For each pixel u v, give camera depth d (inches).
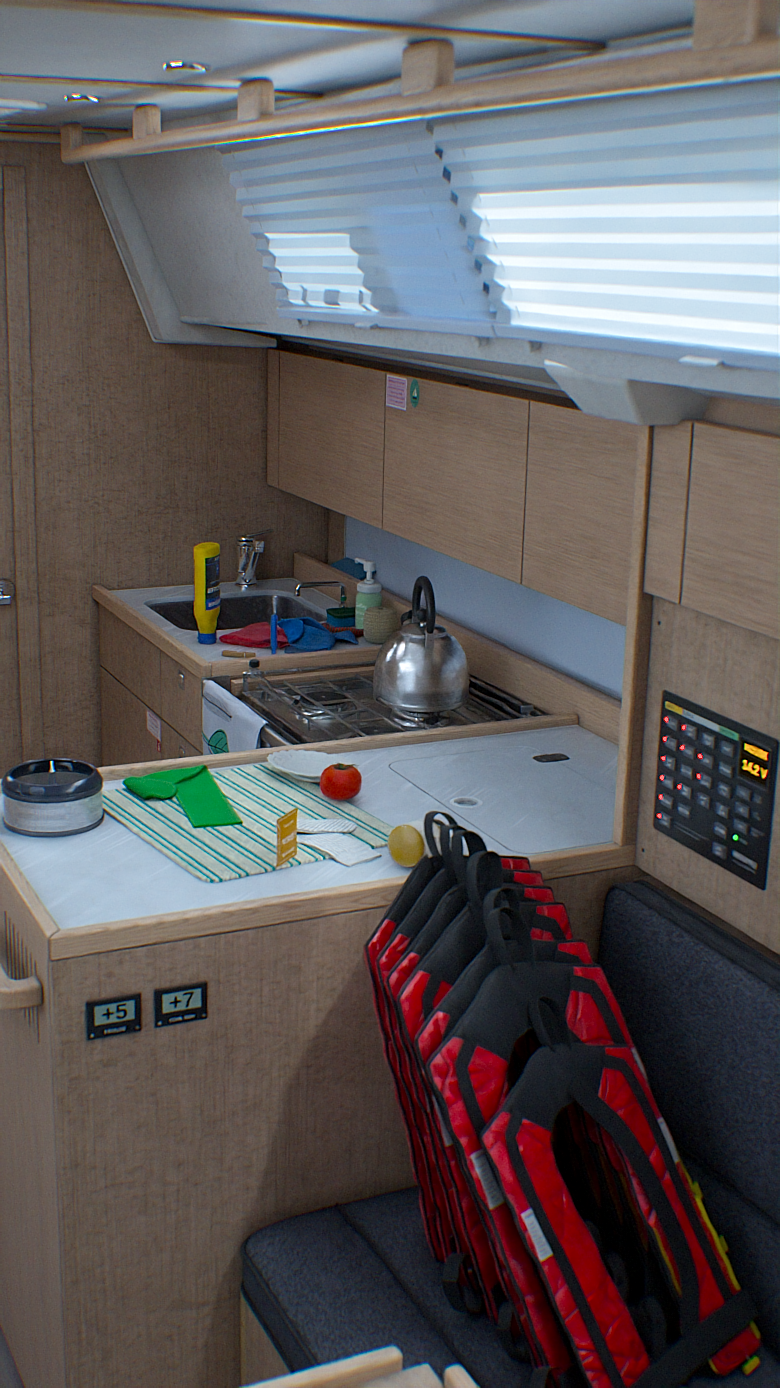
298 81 90.87
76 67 85.29
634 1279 80.03
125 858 92.12
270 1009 86.31
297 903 85.36
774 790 81.97
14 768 97.39
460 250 89.96
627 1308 74.55
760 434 79.46
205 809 99.04
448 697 123.22
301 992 86.87
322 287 112.33
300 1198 90.29
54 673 158.94
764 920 83.75
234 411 160.05
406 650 122.84
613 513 107.35
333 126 80.21
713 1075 83.90
